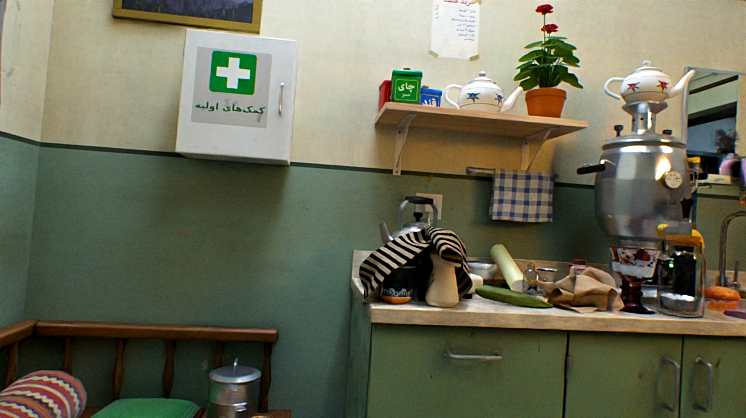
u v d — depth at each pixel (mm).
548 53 1465
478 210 1531
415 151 1509
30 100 1307
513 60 1558
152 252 1401
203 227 1421
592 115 1589
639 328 1054
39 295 1359
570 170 1574
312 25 1477
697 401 1096
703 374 1100
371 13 1502
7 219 1246
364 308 1094
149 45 1414
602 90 1596
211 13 1422
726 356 1108
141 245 1397
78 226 1376
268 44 1321
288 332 1445
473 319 1007
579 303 1142
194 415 1348
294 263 1452
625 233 1338
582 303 1142
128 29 1408
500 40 1554
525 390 1044
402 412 1009
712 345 1105
